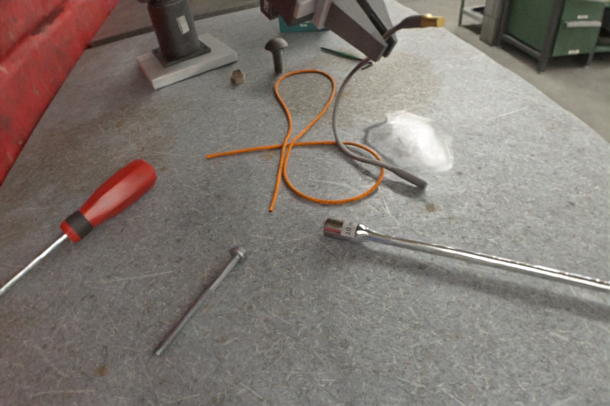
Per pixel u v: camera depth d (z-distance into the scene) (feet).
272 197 1.074
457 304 0.750
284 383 0.698
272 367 0.723
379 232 0.869
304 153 1.202
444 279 0.797
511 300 0.734
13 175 1.432
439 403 0.625
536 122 1.137
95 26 3.036
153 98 1.694
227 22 2.364
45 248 1.081
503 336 0.685
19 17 1.852
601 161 0.968
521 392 0.608
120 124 1.563
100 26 3.172
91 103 1.793
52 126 1.691
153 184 1.168
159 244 1.016
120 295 0.911
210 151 1.296
